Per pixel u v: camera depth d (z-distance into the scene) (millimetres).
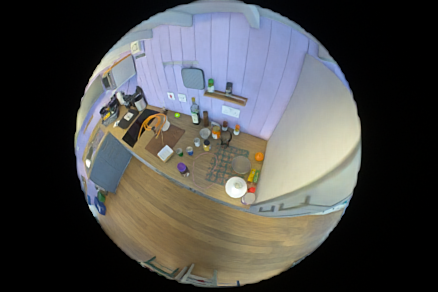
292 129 479
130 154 1806
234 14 258
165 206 1451
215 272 749
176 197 1547
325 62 228
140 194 1497
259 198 612
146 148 949
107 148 1149
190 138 1018
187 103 1037
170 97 1024
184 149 959
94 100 709
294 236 1084
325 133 201
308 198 235
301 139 357
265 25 271
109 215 1044
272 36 323
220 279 648
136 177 1651
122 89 1215
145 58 675
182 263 882
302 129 366
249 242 1168
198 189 790
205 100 929
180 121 1125
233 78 672
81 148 658
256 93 697
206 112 957
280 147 597
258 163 903
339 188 150
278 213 727
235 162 895
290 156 421
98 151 929
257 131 980
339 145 130
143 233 1105
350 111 77
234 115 931
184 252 1040
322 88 213
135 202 1402
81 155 654
